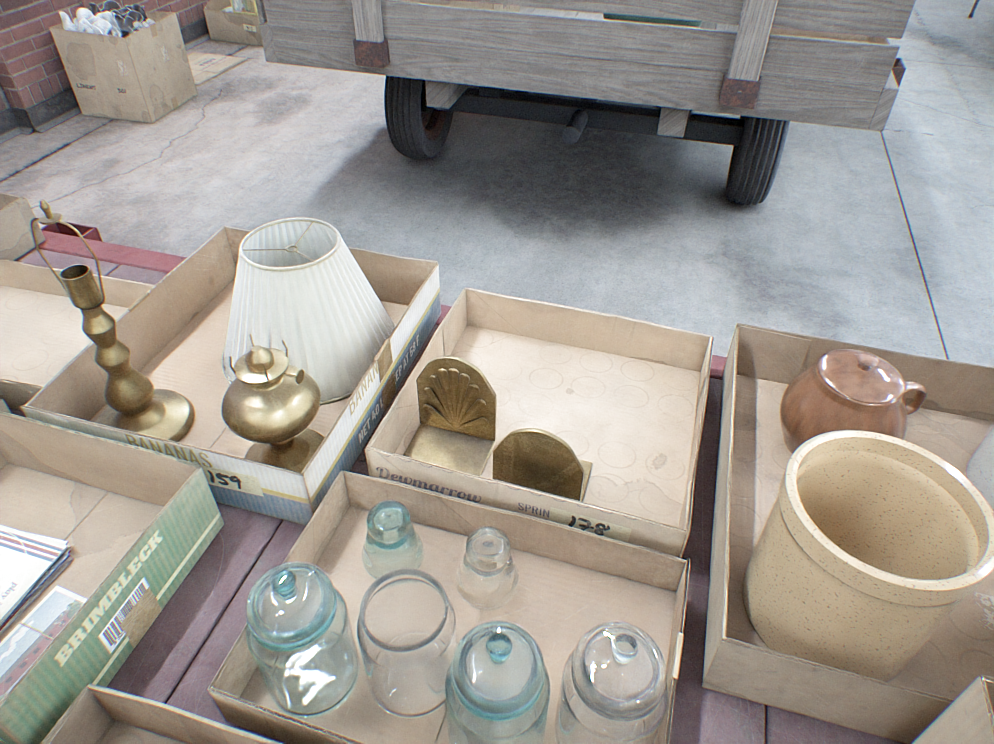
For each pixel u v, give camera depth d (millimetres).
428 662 753
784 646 743
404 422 1006
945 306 2603
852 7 1969
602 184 3329
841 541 842
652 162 3512
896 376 897
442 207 3150
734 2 2044
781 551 705
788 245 2922
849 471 771
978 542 665
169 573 803
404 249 2881
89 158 3510
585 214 3110
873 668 703
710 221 3069
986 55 4811
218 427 1015
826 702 693
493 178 3369
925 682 744
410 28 2366
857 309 2585
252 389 857
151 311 1109
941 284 2711
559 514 851
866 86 2085
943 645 775
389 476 913
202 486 832
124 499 916
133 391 949
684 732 709
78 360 983
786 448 995
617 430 1020
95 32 3620
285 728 665
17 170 3405
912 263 2823
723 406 1024
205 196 3216
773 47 2088
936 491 721
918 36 5131
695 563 858
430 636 776
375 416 1016
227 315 1217
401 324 1049
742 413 1048
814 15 2007
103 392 1041
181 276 1163
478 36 2318
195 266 1192
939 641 779
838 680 664
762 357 1079
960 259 2848
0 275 1272
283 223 1077
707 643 760
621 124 3138
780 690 703
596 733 700
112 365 914
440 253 2859
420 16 2331
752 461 977
